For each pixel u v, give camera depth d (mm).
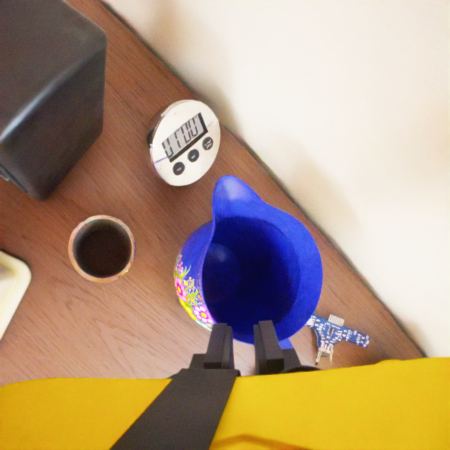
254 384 52
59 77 165
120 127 330
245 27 256
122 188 324
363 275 423
